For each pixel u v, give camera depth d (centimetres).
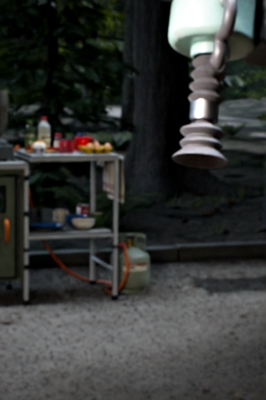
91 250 665.5
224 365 487.8
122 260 638.3
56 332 545.2
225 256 763.7
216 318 581.3
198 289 658.0
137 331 549.0
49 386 451.6
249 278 697.2
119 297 632.2
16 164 596.1
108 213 858.6
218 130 47.8
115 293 623.6
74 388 449.2
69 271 670.8
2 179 596.4
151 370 477.8
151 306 608.9
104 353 505.5
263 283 681.1
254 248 770.1
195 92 48.4
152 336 539.4
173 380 462.8
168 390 448.1
